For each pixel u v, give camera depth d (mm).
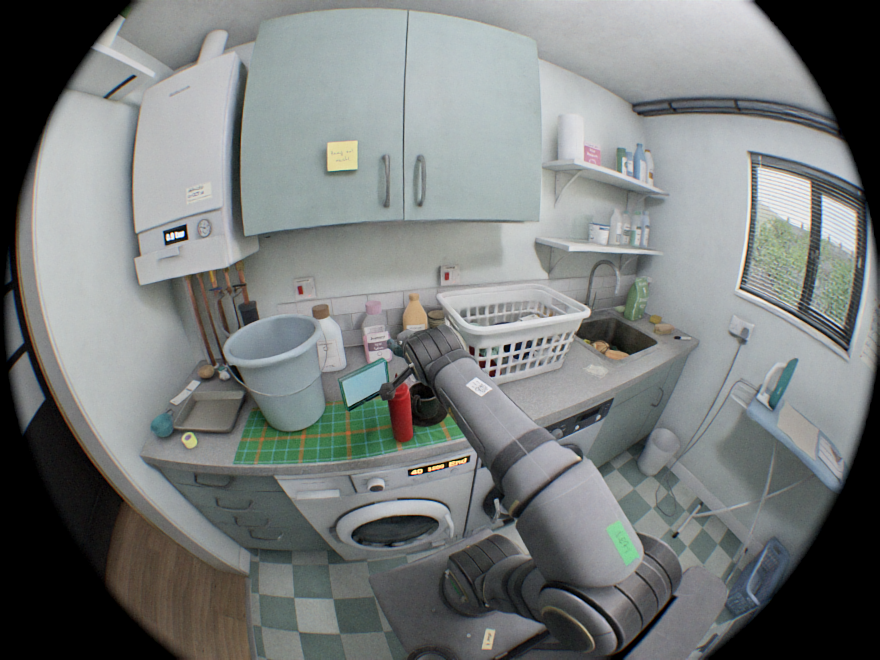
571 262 1330
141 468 364
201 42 328
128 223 445
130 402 419
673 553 75
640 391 1023
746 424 702
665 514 891
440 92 587
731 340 872
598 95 1003
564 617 72
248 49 509
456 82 584
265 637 311
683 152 960
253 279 897
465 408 218
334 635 459
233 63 382
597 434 1016
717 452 858
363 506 702
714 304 981
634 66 662
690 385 1142
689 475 1016
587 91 981
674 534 730
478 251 1149
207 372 780
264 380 537
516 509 143
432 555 397
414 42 500
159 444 440
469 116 636
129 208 435
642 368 912
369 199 653
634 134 1156
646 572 72
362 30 443
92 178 204
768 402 490
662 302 1354
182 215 501
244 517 611
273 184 557
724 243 865
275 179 554
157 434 441
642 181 1101
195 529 484
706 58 317
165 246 509
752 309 732
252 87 422
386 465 613
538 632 204
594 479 132
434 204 710
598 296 1481
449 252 1112
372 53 487
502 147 698
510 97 639
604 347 1295
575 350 1080
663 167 1138
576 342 1147
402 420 613
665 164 1116
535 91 647
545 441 166
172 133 385
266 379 538
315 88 488
